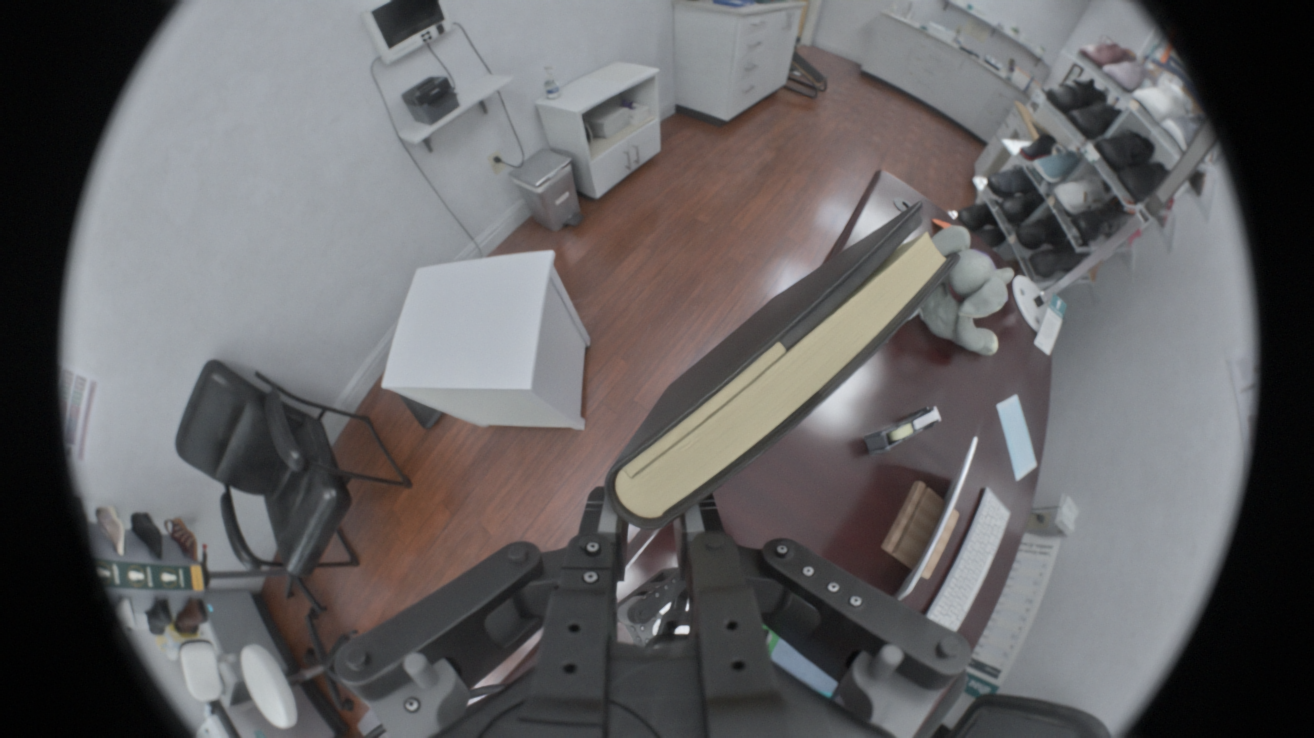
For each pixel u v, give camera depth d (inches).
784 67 79.04
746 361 3.49
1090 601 11.15
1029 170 25.30
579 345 49.78
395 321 52.76
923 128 87.64
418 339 31.24
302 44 13.40
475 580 2.41
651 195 68.54
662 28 56.59
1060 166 18.61
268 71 12.00
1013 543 14.71
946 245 18.22
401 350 30.83
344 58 19.30
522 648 36.92
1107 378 23.09
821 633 2.21
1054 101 14.46
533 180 52.52
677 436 3.72
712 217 65.55
